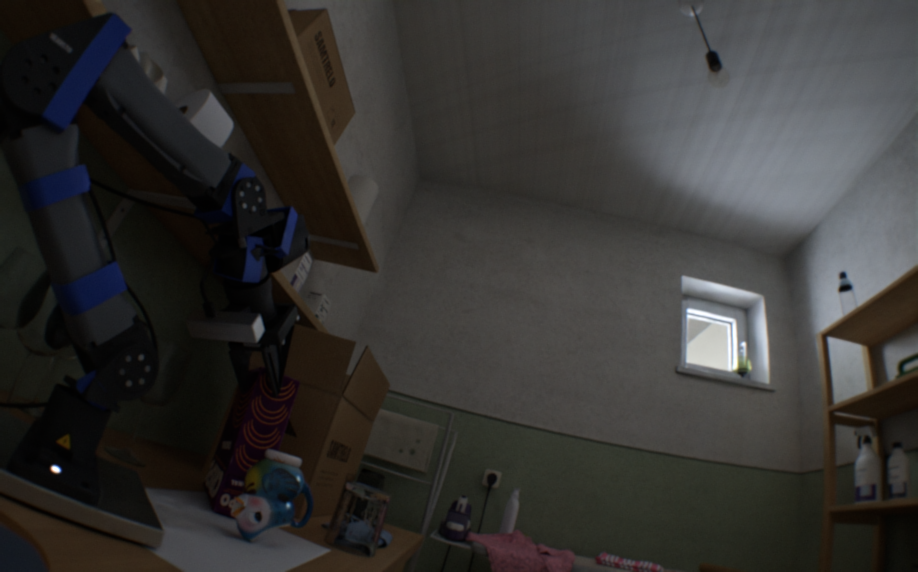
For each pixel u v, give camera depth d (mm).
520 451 1573
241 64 682
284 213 511
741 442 1470
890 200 1089
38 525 176
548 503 1460
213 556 297
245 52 654
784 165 1432
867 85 966
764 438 1460
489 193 2231
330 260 1330
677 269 1913
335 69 800
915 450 787
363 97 1410
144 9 513
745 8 990
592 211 2124
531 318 1854
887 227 1102
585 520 1411
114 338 304
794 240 1756
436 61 1613
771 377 1588
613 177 1884
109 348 299
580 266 1966
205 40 641
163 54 588
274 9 562
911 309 865
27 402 438
